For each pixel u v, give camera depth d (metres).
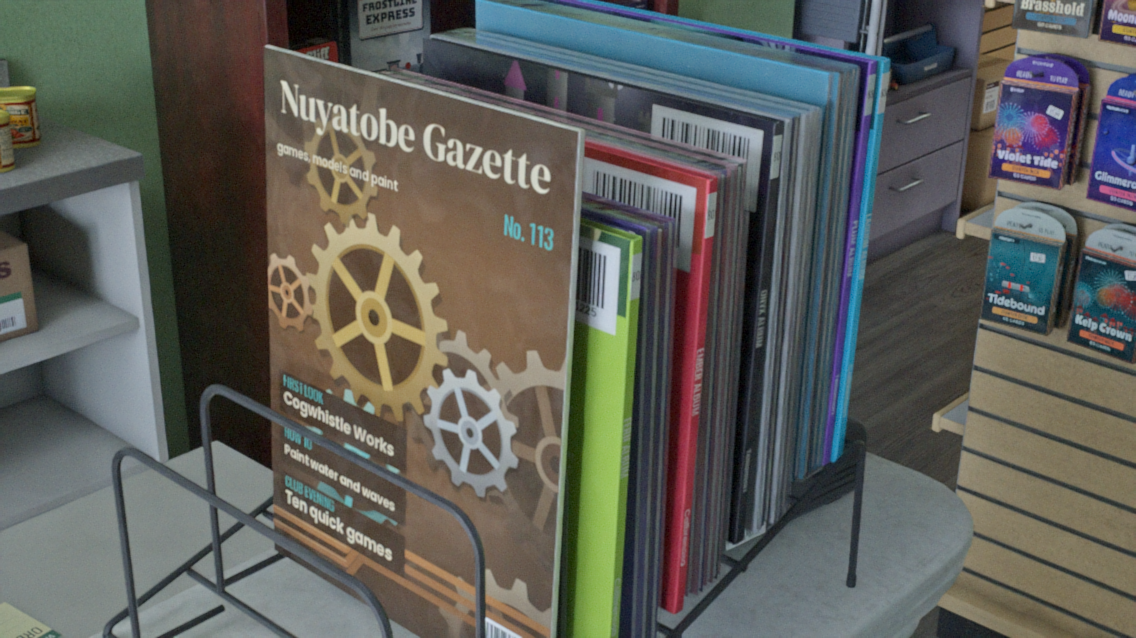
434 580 0.742
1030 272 2.254
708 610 0.837
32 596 1.203
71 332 2.355
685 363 0.687
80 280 2.512
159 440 2.498
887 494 0.958
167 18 2.647
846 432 0.925
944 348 3.840
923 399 3.568
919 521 0.928
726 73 0.750
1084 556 2.430
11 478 2.446
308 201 0.738
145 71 2.726
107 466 2.488
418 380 0.713
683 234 0.668
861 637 0.827
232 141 2.622
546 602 0.688
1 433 2.588
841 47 3.854
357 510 0.772
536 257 0.639
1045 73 2.161
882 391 3.604
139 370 2.464
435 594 0.744
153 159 2.791
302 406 0.784
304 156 0.732
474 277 0.669
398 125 0.680
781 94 0.731
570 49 0.817
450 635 0.744
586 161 0.697
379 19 2.857
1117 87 2.093
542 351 0.651
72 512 1.323
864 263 0.778
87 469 2.477
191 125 2.695
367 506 0.765
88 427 2.613
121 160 2.266
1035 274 2.250
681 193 0.663
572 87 0.762
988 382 2.457
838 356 0.792
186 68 2.653
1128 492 2.343
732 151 0.704
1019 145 2.205
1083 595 2.453
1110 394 2.315
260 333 2.741
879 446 3.347
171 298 2.912
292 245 0.756
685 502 0.711
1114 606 2.420
